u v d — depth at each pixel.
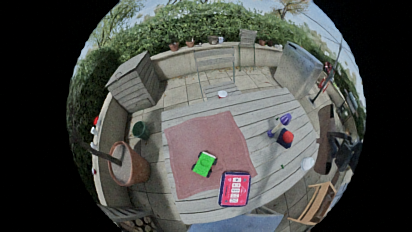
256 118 0.502
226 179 0.326
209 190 0.319
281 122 0.337
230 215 0.248
